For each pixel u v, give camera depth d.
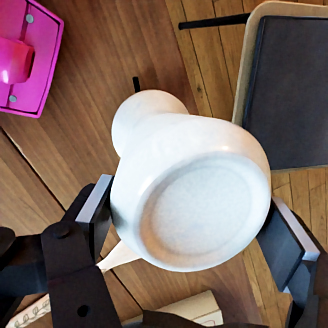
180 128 0.084
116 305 0.371
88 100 0.227
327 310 0.054
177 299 0.397
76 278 0.054
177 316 0.056
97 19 0.200
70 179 0.260
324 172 1.364
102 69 0.218
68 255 0.066
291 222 0.093
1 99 0.185
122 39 0.211
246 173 0.089
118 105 0.235
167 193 0.087
